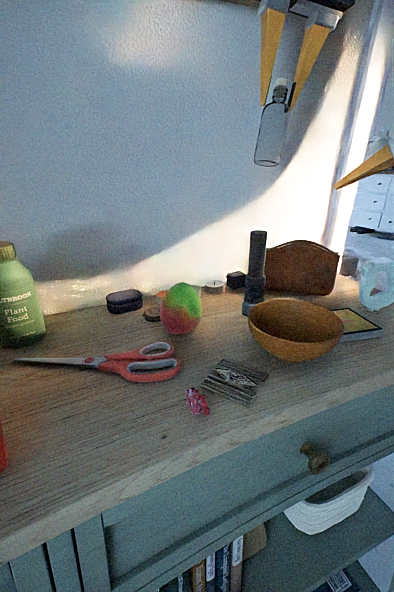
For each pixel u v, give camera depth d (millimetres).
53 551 290
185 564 386
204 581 496
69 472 284
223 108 561
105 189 524
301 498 457
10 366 417
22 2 418
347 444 477
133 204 551
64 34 442
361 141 701
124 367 391
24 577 285
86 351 442
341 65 632
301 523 632
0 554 246
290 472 437
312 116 643
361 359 428
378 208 3893
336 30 603
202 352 437
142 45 481
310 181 700
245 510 406
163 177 557
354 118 674
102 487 271
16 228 493
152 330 491
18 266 428
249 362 417
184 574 472
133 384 379
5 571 275
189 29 500
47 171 483
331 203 750
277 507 437
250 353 435
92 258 555
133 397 360
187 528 378
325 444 451
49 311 558
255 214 669
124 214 551
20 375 400
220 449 318
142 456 294
